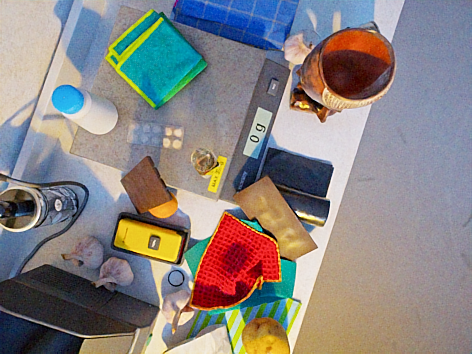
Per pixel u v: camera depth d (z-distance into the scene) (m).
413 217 1.430
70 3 0.520
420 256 1.423
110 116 0.489
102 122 0.477
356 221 1.430
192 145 0.513
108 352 0.421
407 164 1.438
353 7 0.568
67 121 0.562
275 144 0.560
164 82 0.499
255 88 0.529
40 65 0.499
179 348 0.507
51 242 0.555
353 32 0.382
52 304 0.434
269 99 0.536
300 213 0.514
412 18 1.463
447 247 1.424
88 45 0.559
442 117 1.446
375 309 1.415
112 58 0.514
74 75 0.548
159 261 0.534
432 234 1.427
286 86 0.564
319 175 0.555
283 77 0.541
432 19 1.462
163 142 0.509
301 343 1.411
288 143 0.560
